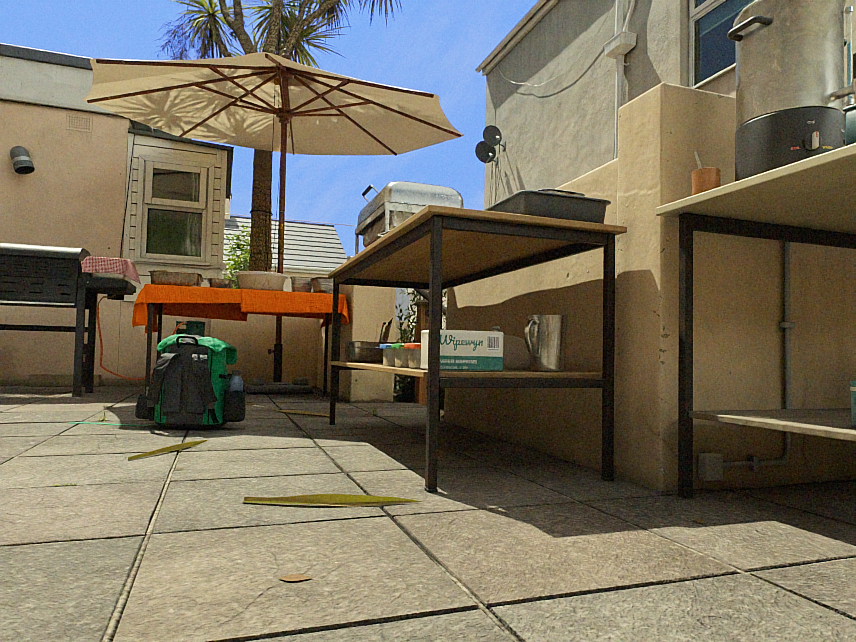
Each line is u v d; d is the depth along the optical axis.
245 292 3.871
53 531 1.101
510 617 0.777
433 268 1.490
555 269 2.069
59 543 1.036
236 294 3.855
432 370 1.480
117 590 0.841
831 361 1.764
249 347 5.175
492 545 1.070
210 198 5.617
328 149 5.856
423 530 1.152
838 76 1.360
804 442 1.714
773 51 1.384
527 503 1.380
